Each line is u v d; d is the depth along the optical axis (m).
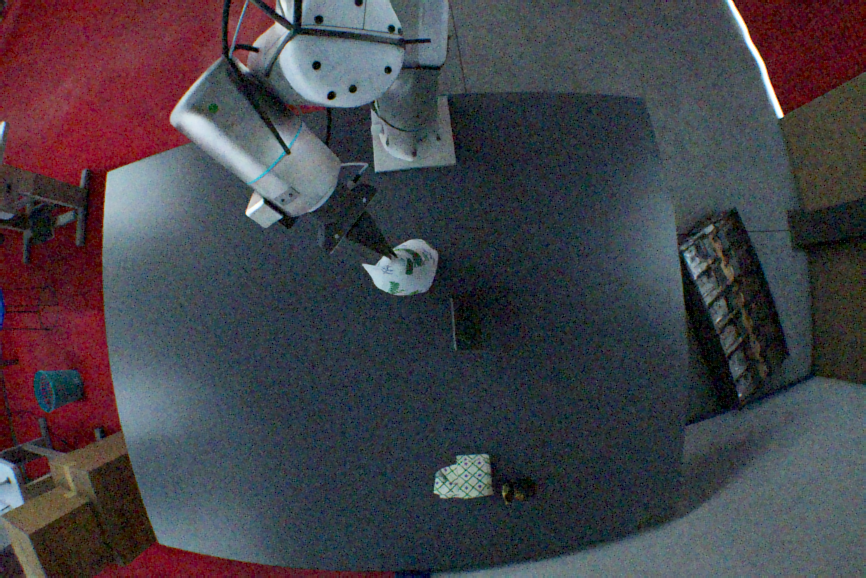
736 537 0.632
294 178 0.353
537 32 1.551
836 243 1.282
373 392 0.808
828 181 1.267
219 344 0.810
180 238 0.816
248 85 0.274
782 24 1.213
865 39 0.681
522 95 0.827
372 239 0.505
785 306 1.517
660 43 1.555
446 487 0.781
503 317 0.813
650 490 0.801
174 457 0.801
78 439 1.488
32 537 0.569
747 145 1.541
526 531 0.799
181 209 0.818
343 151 0.822
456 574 0.802
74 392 1.493
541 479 0.803
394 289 0.676
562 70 1.545
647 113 0.827
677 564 0.633
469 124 0.824
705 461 1.090
